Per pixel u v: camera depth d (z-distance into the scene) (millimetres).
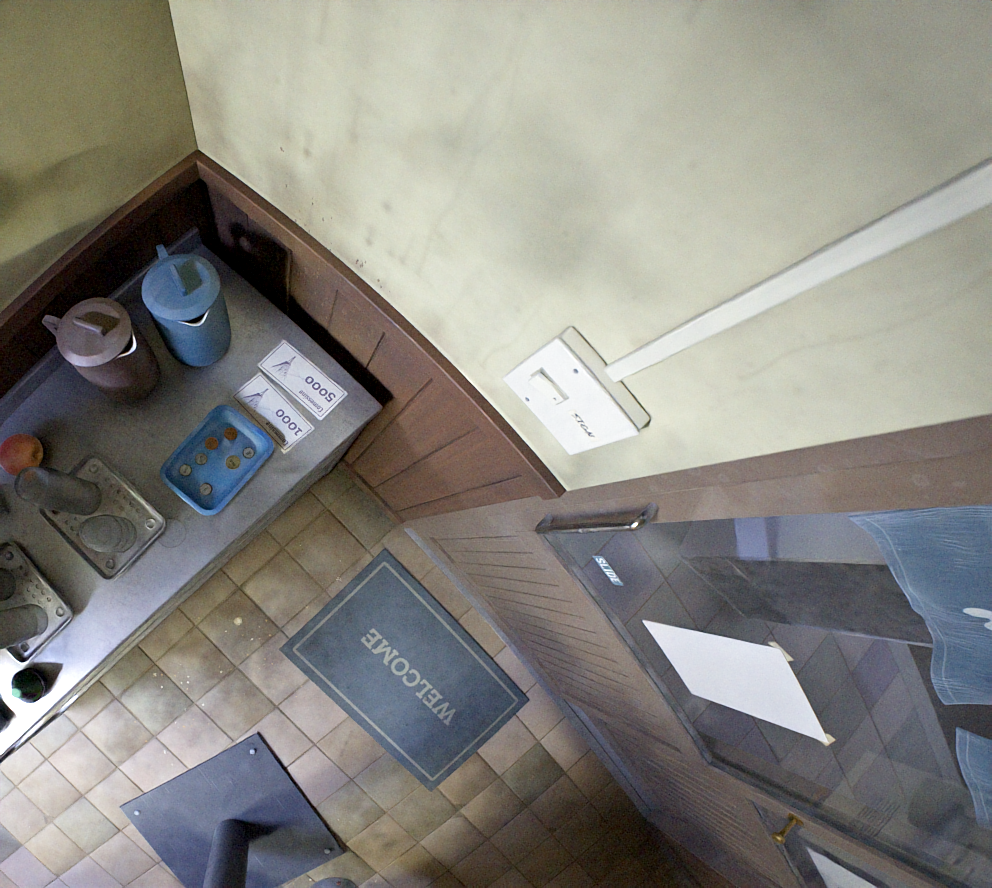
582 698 1433
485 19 224
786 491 336
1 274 612
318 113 418
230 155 605
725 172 196
